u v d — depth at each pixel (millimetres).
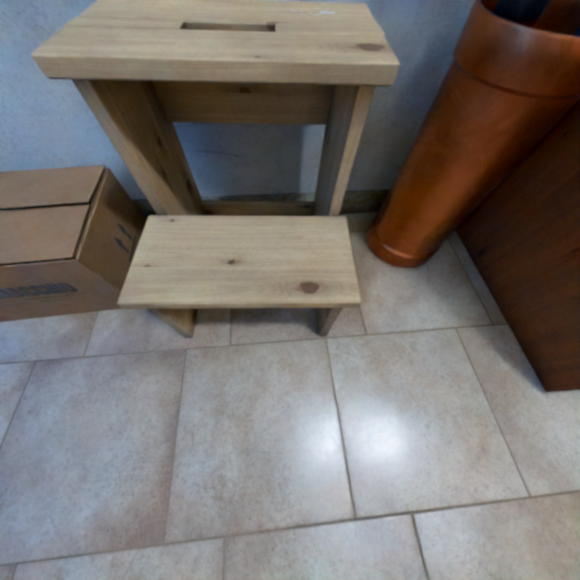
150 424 458
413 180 466
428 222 503
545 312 493
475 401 492
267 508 404
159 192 394
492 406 488
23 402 472
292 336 550
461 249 686
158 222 409
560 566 379
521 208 526
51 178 479
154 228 402
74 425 455
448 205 456
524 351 540
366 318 575
